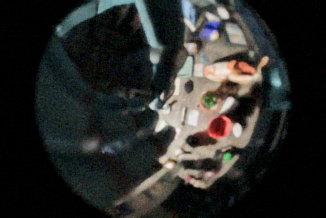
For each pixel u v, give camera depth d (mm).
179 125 446
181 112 445
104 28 1417
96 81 2864
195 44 360
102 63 2877
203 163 286
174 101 490
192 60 401
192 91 409
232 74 197
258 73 116
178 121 454
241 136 183
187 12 174
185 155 380
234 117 233
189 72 423
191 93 413
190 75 413
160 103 71
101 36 1903
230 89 259
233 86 247
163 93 60
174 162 411
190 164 340
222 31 217
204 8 260
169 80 53
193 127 382
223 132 221
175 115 474
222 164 205
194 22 219
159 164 1615
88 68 2304
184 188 826
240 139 183
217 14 170
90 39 1561
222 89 290
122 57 3370
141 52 2925
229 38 199
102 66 2938
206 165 269
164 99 66
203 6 256
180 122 444
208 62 342
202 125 348
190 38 411
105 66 3083
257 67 107
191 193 583
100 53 2549
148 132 2029
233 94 247
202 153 311
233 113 240
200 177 258
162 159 503
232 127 229
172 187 316
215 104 251
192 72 414
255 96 152
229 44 219
